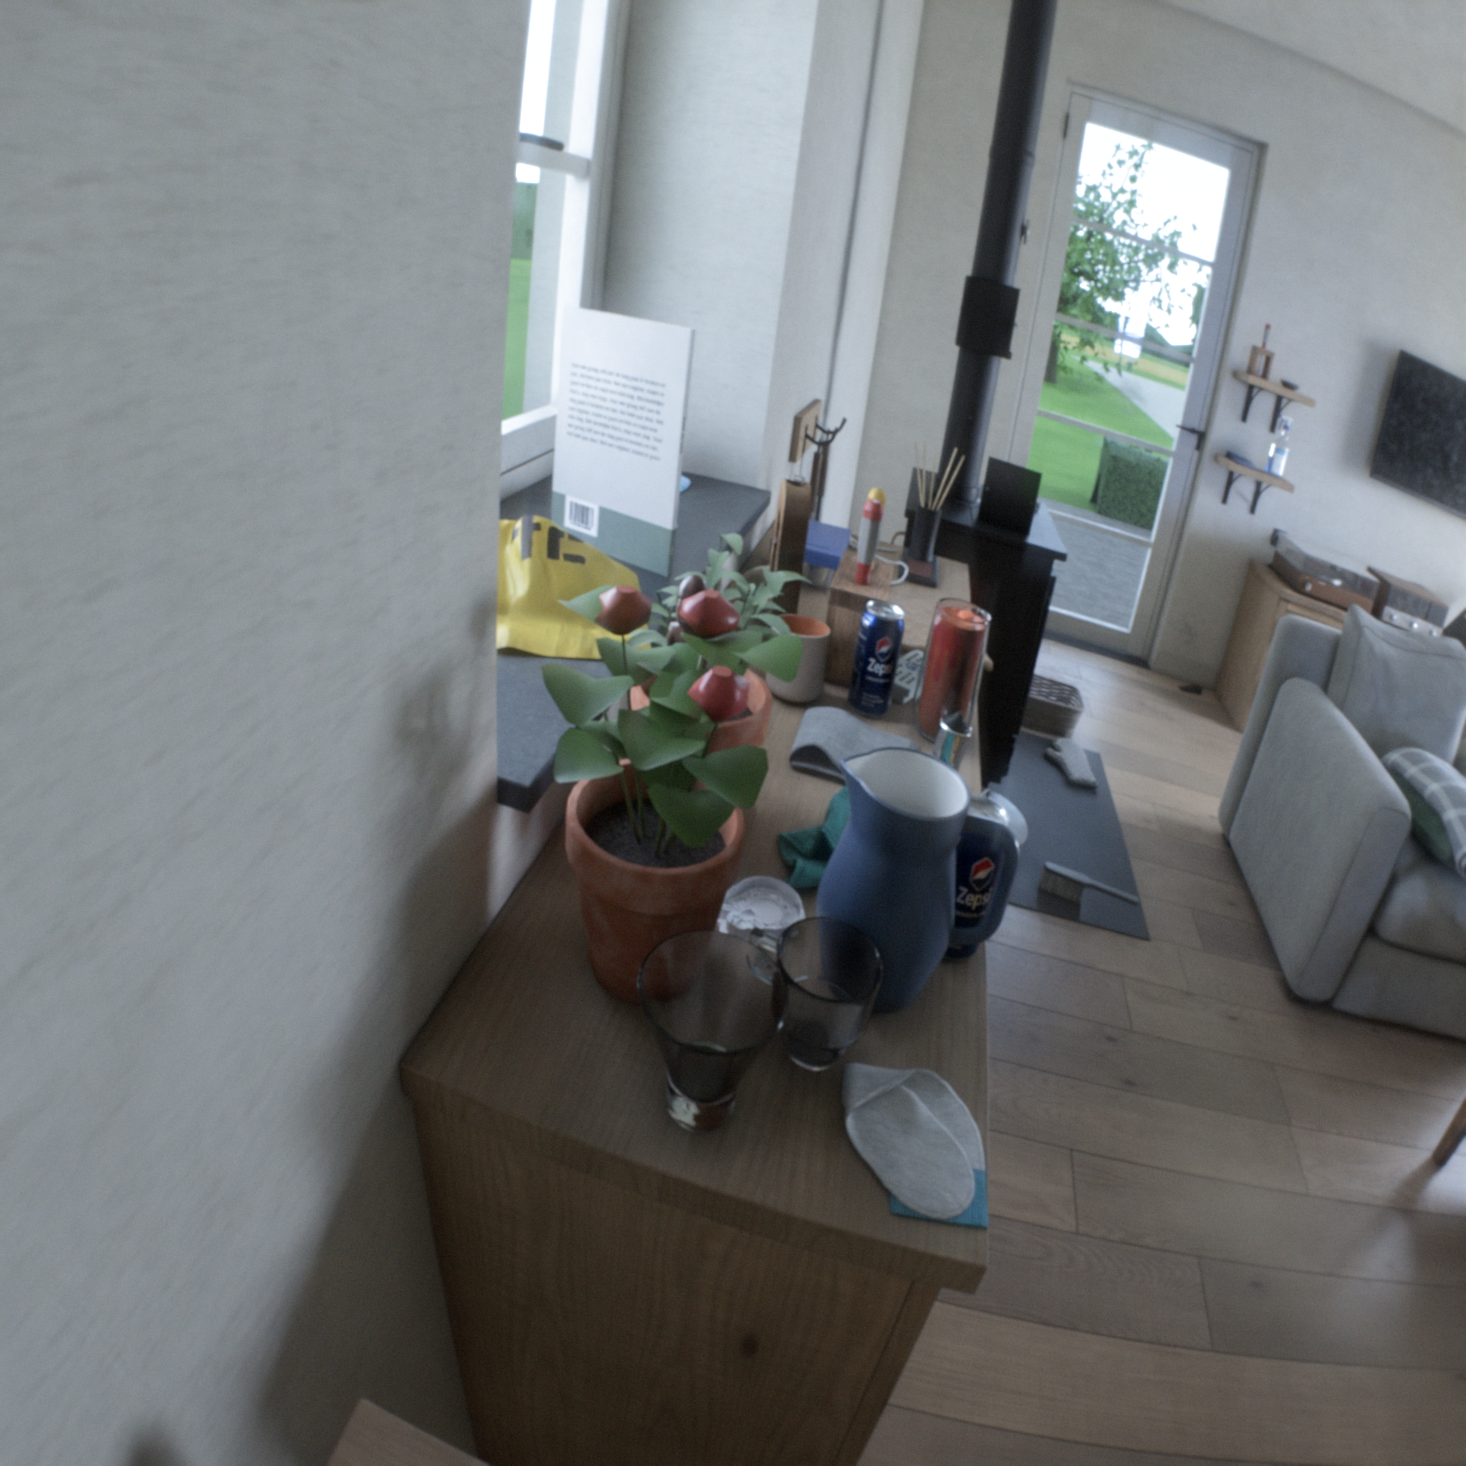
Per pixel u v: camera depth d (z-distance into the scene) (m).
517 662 0.826
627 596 0.597
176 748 0.312
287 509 0.357
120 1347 0.293
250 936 0.381
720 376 1.482
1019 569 2.190
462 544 0.535
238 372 0.305
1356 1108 1.745
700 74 1.290
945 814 0.675
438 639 0.528
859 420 3.664
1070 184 3.400
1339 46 2.561
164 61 0.220
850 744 1.012
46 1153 0.252
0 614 0.213
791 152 1.311
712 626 0.610
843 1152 0.566
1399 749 2.102
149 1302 0.315
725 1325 0.606
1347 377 3.274
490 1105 0.549
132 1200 0.304
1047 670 3.749
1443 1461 1.008
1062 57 3.118
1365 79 2.732
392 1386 0.605
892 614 1.084
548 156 1.152
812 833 0.855
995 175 2.032
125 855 0.289
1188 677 3.977
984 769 2.419
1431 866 1.878
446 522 0.508
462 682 0.573
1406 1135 1.672
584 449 1.086
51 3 0.168
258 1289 0.409
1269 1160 1.607
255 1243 0.404
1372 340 3.178
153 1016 0.314
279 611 0.367
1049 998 1.983
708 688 0.547
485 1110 0.552
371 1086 0.527
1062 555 2.135
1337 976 1.944
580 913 0.725
